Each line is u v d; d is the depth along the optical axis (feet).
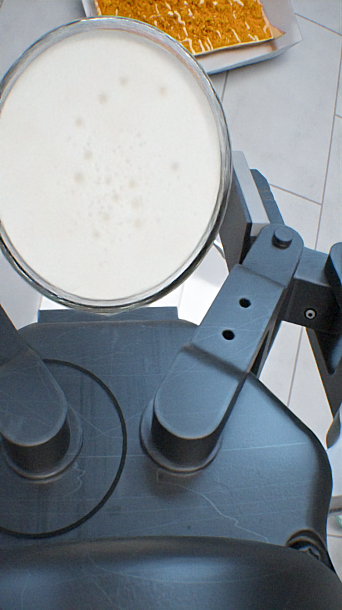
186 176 0.467
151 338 0.322
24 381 0.256
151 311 0.342
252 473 0.267
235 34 1.502
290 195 1.552
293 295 0.409
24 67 0.416
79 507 0.244
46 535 0.231
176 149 0.460
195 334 0.301
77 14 1.477
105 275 0.478
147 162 0.460
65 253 0.468
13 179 0.444
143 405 0.289
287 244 0.394
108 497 0.249
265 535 0.244
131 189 0.465
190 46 1.473
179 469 0.261
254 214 0.424
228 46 1.501
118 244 0.473
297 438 0.284
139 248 0.477
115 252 0.475
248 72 1.562
